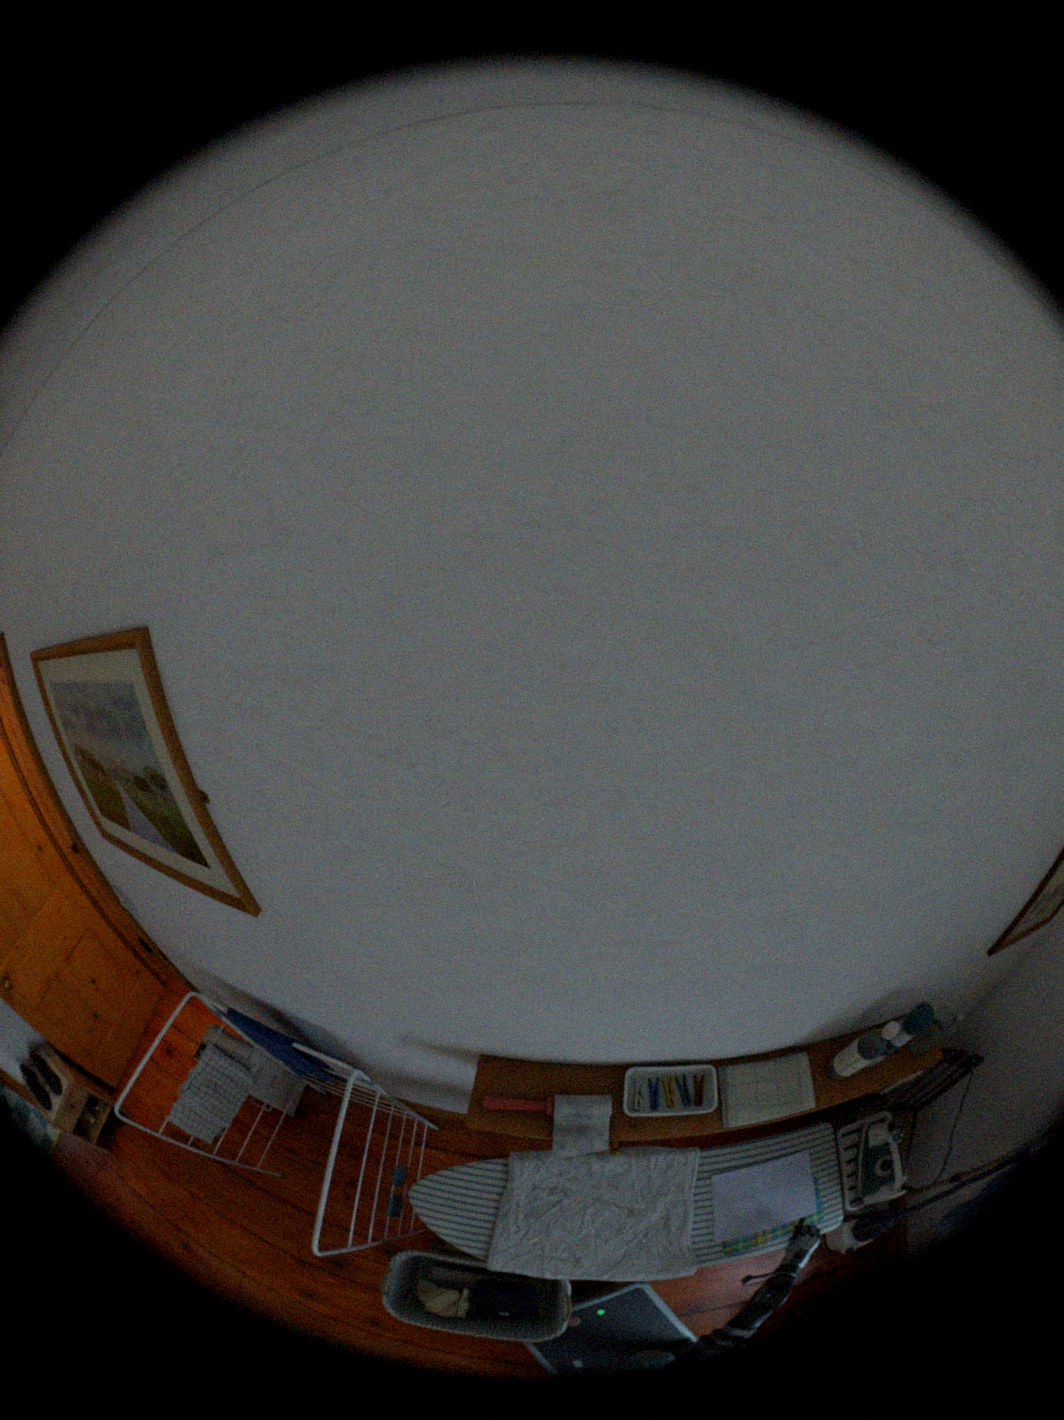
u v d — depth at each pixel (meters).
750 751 0.295
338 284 0.162
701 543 0.236
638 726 0.296
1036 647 0.203
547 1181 0.533
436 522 0.248
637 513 0.233
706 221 0.118
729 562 0.238
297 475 0.237
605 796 0.325
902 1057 0.450
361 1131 1.039
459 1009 0.542
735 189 0.091
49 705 0.400
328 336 0.185
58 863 0.870
